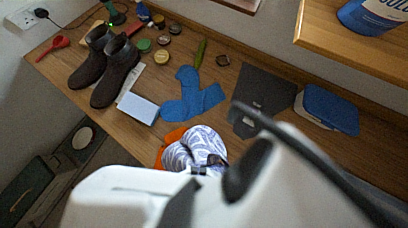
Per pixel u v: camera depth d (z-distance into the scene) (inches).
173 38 32.75
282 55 26.01
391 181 19.27
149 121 21.59
